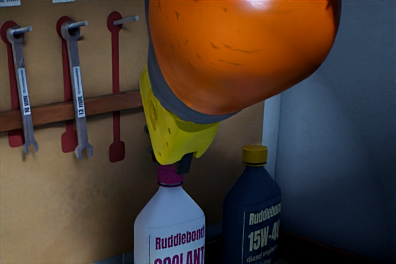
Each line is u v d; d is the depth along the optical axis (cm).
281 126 138.3
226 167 130.8
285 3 46.4
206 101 55.5
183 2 48.9
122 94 109.0
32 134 99.9
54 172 108.0
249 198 117.5
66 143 107.7
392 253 126.8
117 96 108.3
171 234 109.9
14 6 96.4
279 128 138.8
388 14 116.8
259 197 118.3
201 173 127.3
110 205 116.6
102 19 105.4
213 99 54.3
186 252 112.7
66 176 109.5
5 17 96.0
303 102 133.1
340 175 130.9
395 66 117.9
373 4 118.3
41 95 102.8
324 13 47.4
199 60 49.4
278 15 46.5
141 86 77.3
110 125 111.9
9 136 101.5
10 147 102.1
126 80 111.2
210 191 130.1
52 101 104.2
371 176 126.1
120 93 109.8
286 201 141.9
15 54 96.4
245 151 118.3
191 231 111.9
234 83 50.5
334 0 47.8
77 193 111.7
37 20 99.0
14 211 105.6
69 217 112.1
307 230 139.7
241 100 54.0
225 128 127.7
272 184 121.1
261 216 119.5
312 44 48.2
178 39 50.2
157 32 52.9
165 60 54.1
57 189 109.2
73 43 101.4
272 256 125.5
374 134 123.7
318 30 47.7
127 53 109.9
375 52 120.0
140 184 119.2
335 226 134.5
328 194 133.9
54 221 110.6
